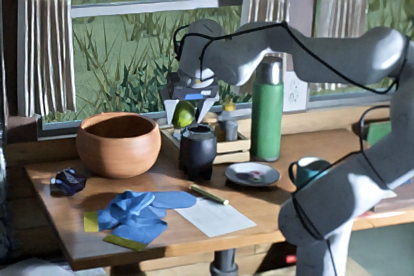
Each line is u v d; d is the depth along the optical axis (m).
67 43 2.217
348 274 2.006
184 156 2.205
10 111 2.268
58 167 2.302
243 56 1.694
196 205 2.090
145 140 2.166
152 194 2.082
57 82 2.255
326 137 2.500
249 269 2.633
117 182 2.214
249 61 1.699
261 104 2.290
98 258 1.866
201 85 1.804
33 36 2.204
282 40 1.727
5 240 2.297
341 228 1.713
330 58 1.575
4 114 2.274
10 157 2.308
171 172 2.272
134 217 2.021
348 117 2.571
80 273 2.258
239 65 1.686
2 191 2.245
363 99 2.592
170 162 2.333
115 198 2.103
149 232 1.960
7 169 2.316
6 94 2.252
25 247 2.399
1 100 2.276
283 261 2.654
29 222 2.380
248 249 2.610
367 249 2.430
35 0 2.154
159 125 2.417
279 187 2.186
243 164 2.281
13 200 2.348
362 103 2.586
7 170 2.306
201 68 1.746
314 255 1.724
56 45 2.212
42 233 2.401
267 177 2.225
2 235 2.281
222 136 2.334
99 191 2.165
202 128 2.243
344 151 2.404
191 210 2.065
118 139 2.145
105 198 2.128
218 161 2.314
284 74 2.421
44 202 2.107
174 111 1.930
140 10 2.340
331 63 1.574
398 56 1.581
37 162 2.334
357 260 2.378
